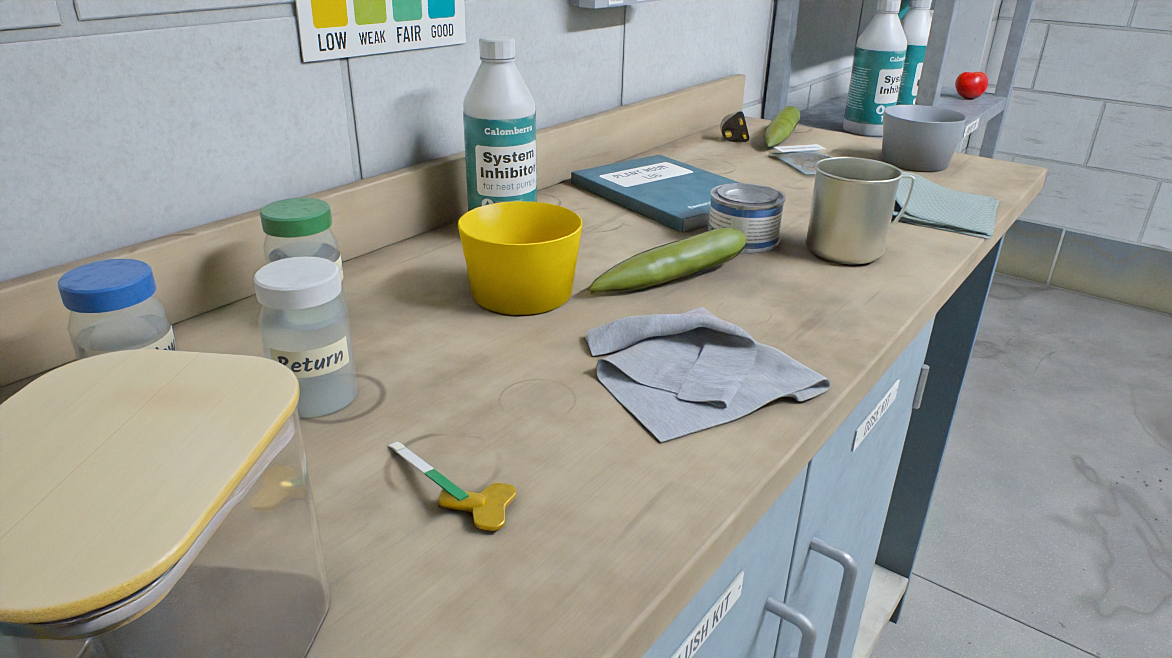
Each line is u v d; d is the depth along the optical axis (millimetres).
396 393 576
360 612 398
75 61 569
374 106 786
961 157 1170
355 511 464
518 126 783
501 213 739
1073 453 2046
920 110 1151
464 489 483
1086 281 2880
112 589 240
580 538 448
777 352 618
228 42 653
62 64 563
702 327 667
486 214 731
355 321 674
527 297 677
